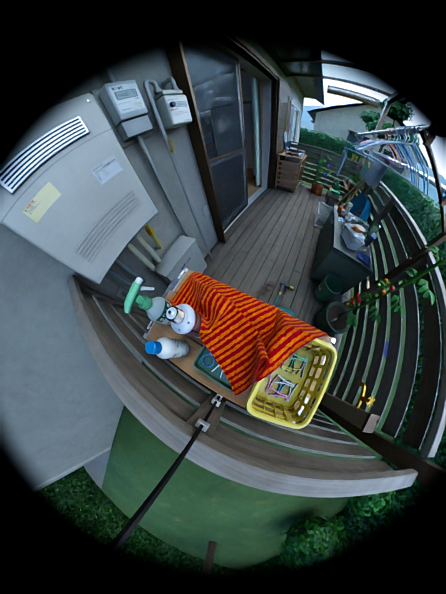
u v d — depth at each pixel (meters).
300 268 1.399
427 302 0.222
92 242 0.306
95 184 0.186
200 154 0.581
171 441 0.144
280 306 1.287
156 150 0.373
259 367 0.271
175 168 0.515
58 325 0.343
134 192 0.347
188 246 0.969
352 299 0.699
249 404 0.244
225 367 0.335
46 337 0.267
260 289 1.367
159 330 0.415
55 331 0.325
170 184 0.642
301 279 1.354
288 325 0.292
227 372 0.330
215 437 0.212
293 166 1.442
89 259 0.325
